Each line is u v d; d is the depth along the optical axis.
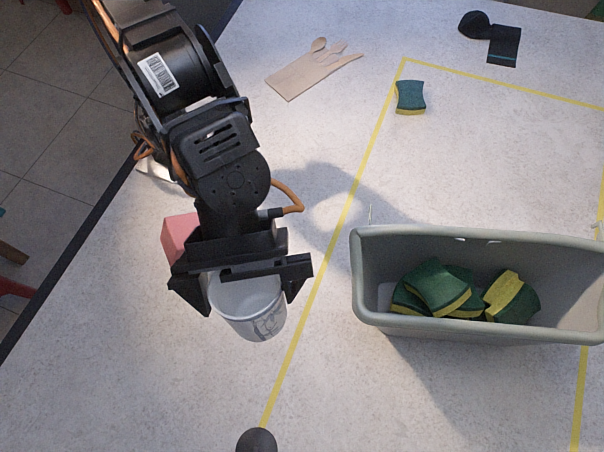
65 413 0.759
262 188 0.329
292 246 0.883
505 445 0.714
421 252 0.720
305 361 0.782
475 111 1.020
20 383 0.784
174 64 0.337
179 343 0.805
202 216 0.387
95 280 0.866
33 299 0.856
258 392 0.762
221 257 0.388
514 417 0.731
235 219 0.382
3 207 1.811
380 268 0.778
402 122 1.014
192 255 0.386
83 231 0.919
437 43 1.122
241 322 0.418
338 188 0.940
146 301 0.843
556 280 0.722
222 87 0.391
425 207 0.912
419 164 0.960
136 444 0.733
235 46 1.143
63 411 0.760
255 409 0.750
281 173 0.963
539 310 0.726
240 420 0.743
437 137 0.991
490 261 0.725
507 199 0.914
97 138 1.955
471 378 0.760
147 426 0.745
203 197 0.314
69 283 0.865
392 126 1.010
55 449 0.735
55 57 2.189
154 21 0.350
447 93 1.047
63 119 2.010
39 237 1.743
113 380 0.780
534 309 0.718
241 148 0.308
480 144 0.978
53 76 2.132
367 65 1.097
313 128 1.015
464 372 0.765
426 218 0.901
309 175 0.958
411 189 0.933
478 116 1.013
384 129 1.007
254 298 0.505
